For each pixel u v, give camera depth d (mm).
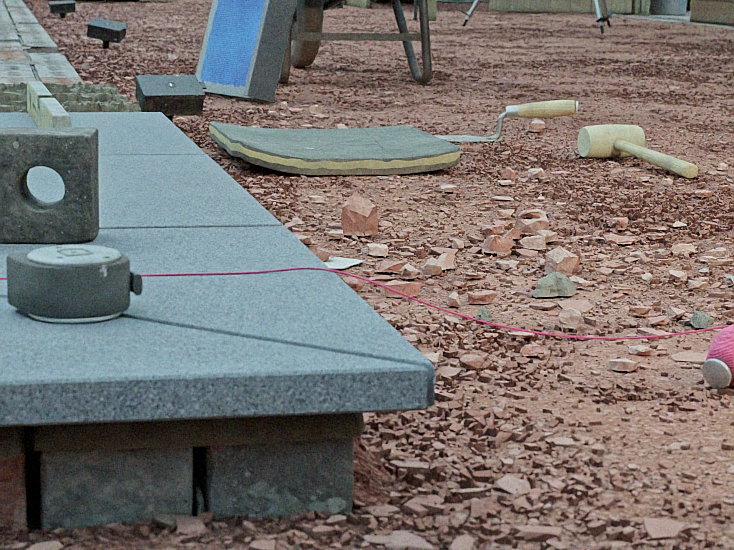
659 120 4143
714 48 7271
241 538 1170
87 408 1132
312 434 1217
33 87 2768
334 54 6411
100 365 1165
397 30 8396
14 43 5889
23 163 1612
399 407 1177
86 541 1162
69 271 1278
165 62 5895
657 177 3095
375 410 1175
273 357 1196
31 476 1371
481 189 2891
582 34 8380
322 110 4260
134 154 2339
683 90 5053
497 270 2161
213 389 1148
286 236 1695
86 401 1131
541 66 5985
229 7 4569
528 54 6622
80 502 1194
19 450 1170
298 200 2740
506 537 1172
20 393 1121
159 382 1139
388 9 11198
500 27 8846
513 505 1243
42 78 4404
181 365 1169
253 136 3257
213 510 1216
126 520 1203
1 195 1616
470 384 1594
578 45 7364
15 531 1175
